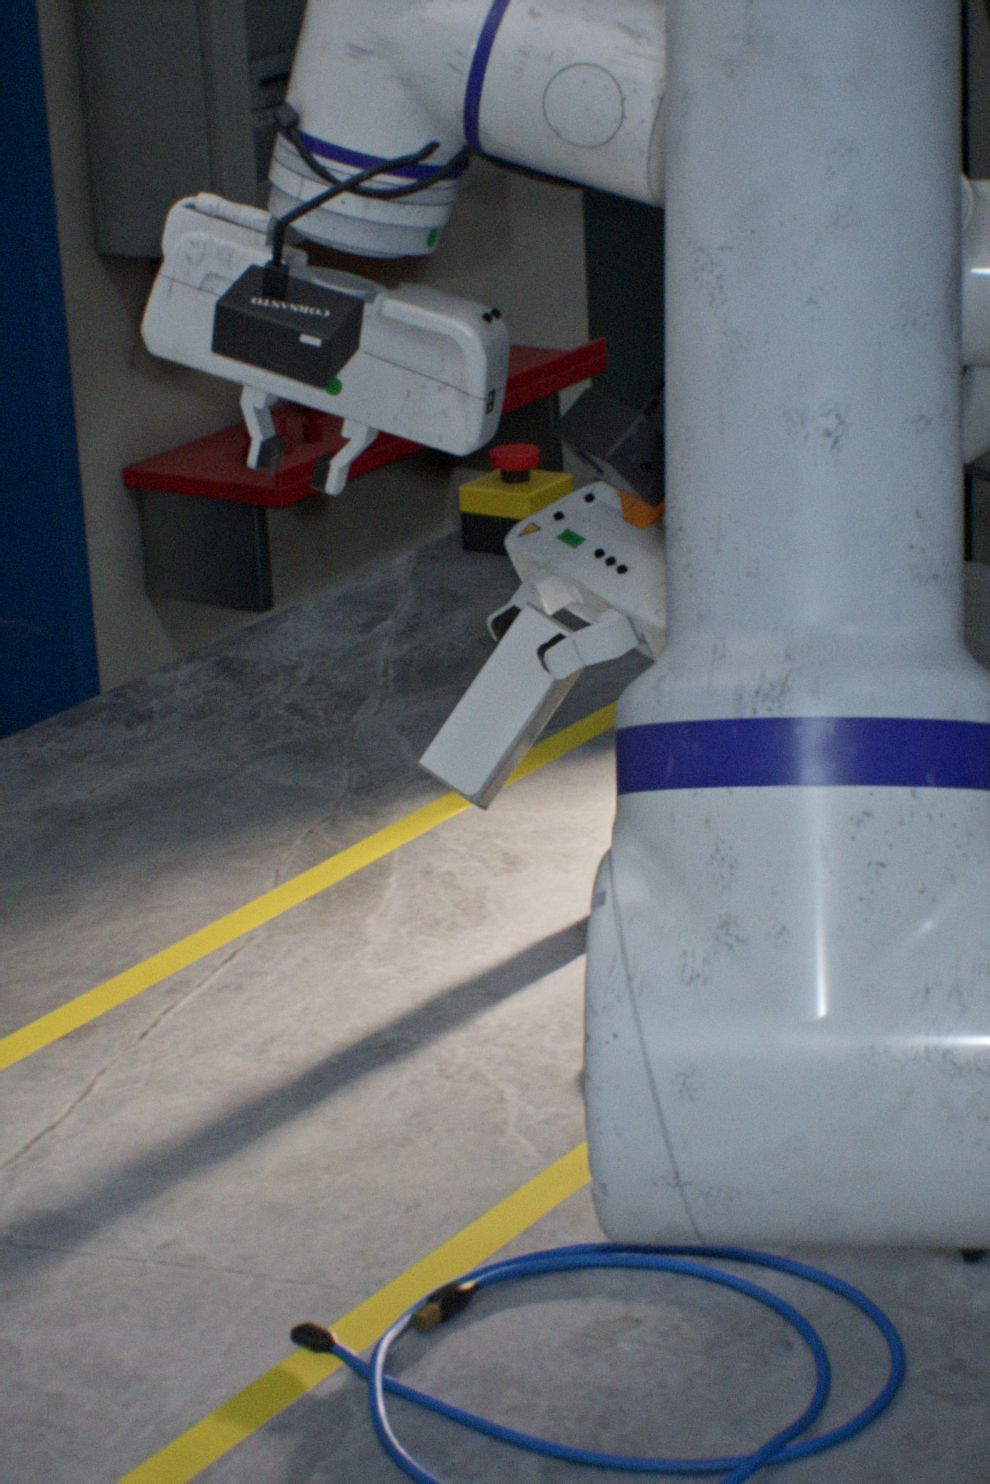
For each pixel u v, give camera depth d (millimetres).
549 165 1900
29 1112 2006
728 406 1411
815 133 1405
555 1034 2068
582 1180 1891
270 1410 1685
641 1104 1372
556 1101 1984
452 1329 1749
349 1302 1780
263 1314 1773
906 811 1372
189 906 2282
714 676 1389
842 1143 1366
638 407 2028
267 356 1908
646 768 1408
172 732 2599
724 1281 1773
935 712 1380
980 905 1376
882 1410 1650
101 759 2552
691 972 1374
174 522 3709
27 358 3576
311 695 2661
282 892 2295
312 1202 1884
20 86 3477
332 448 3657
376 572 2947
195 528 3696
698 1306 1758
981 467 5758
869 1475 1605
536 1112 1972
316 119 1913
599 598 2017
